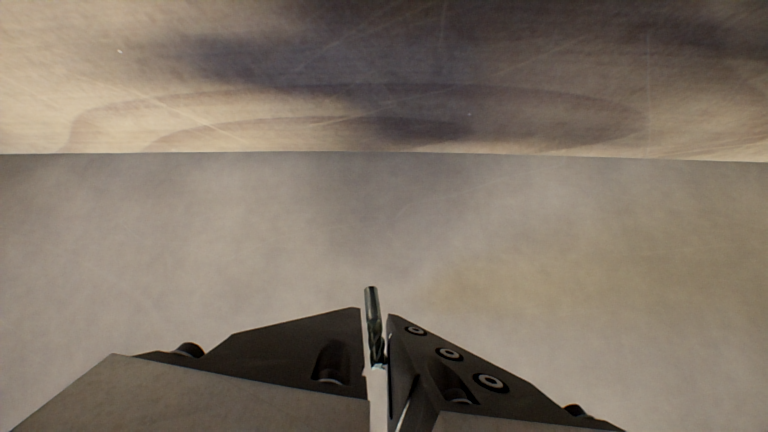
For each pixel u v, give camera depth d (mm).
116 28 69
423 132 110
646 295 111
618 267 116
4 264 128
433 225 127
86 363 109
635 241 121
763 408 94
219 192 139
